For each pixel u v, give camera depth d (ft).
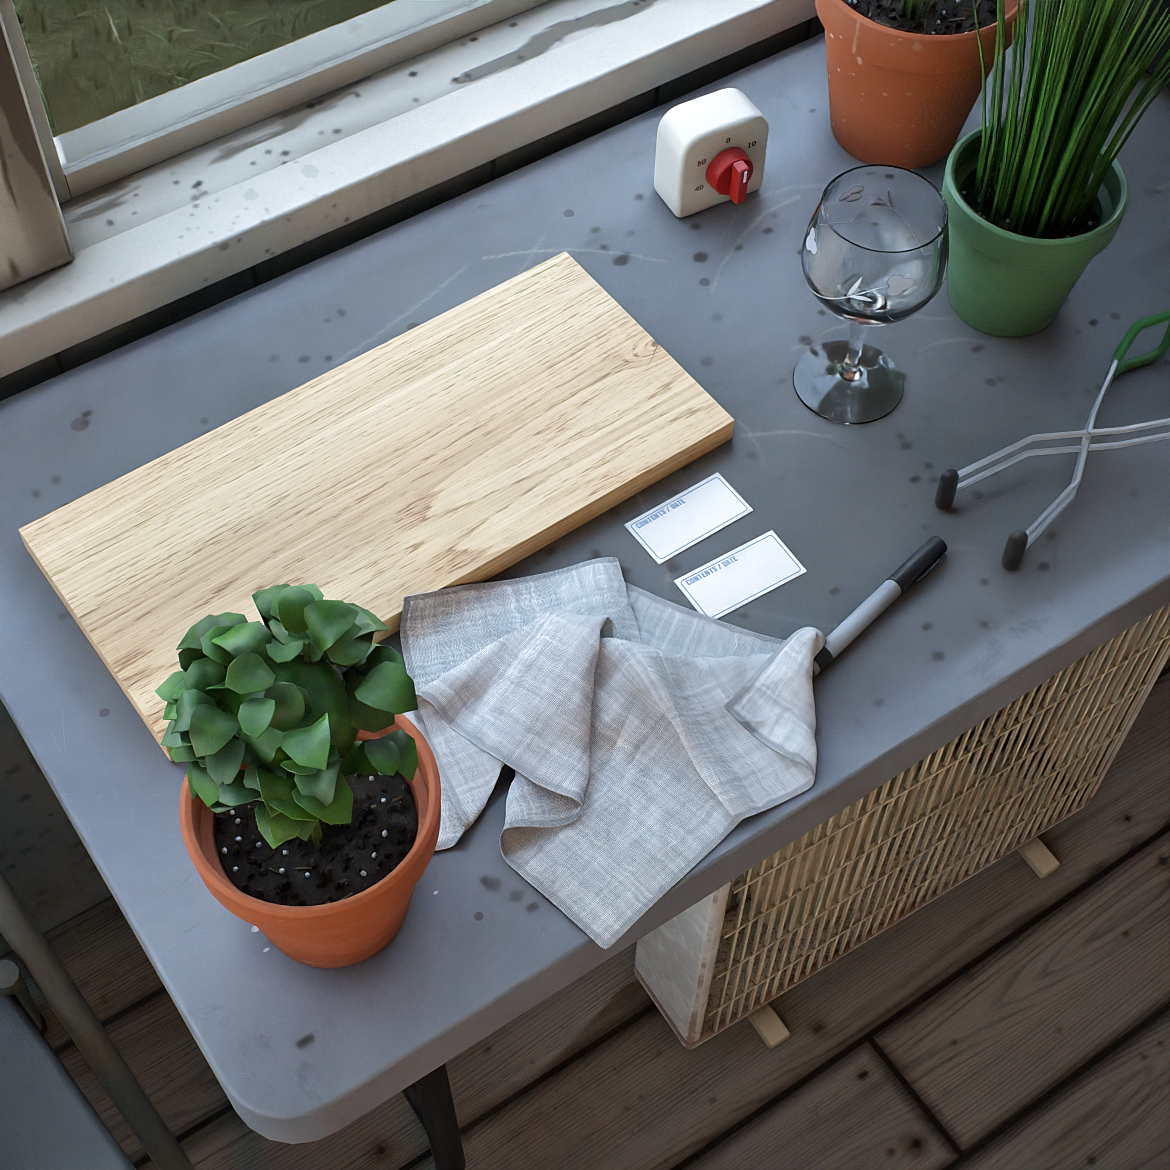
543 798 3.327
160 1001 5.638
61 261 3.894
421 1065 3.131
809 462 3.819
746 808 3.317
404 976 3.141
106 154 4.012
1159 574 3.664
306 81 4.185
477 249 4.170
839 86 4.213
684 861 3.271
